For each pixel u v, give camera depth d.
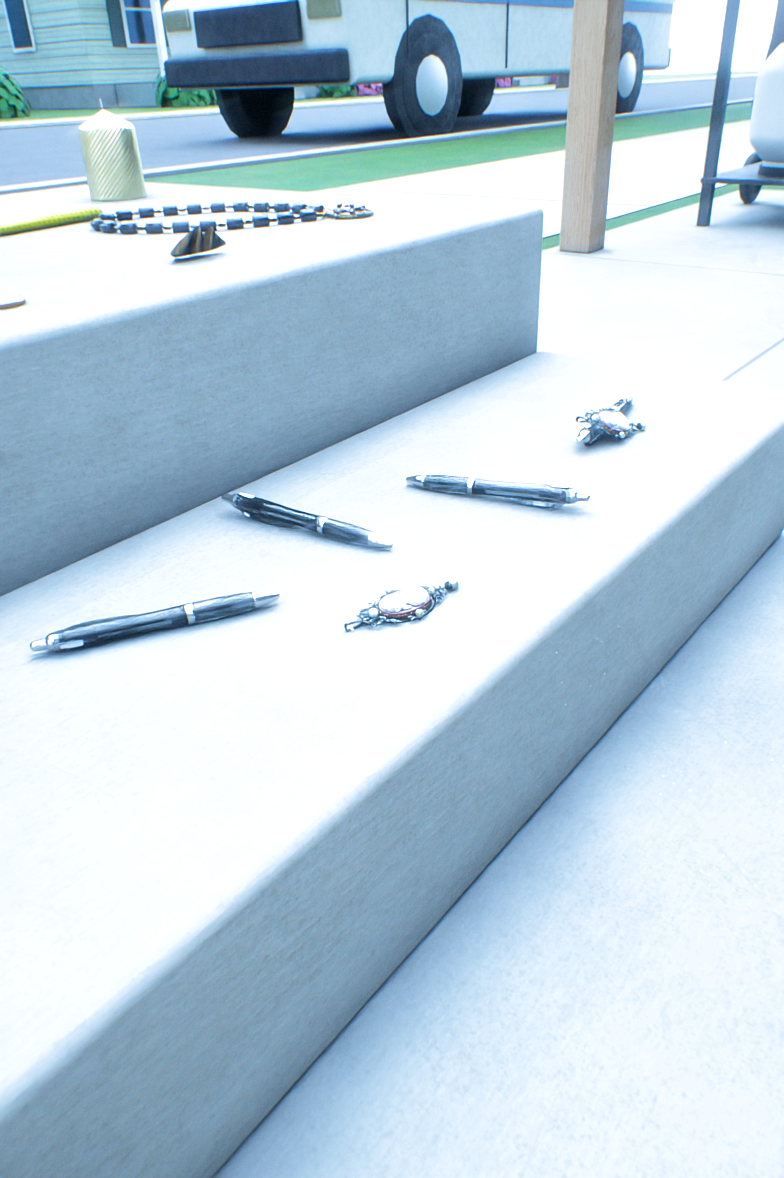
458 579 0.541
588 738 0.603
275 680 0.456
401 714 0.428
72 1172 0.306
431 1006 0.455
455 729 0.438
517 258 0.895
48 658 0.481
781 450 0.784
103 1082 0.305
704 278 1.978
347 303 0.717
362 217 0.879
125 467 0.593
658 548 0.599
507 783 0.512
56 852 0.358
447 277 0.812
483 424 0.778
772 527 0.846
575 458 0.702
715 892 0.511
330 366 0.723
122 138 1.052
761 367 1.388
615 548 0.569
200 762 0.403
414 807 0.428
